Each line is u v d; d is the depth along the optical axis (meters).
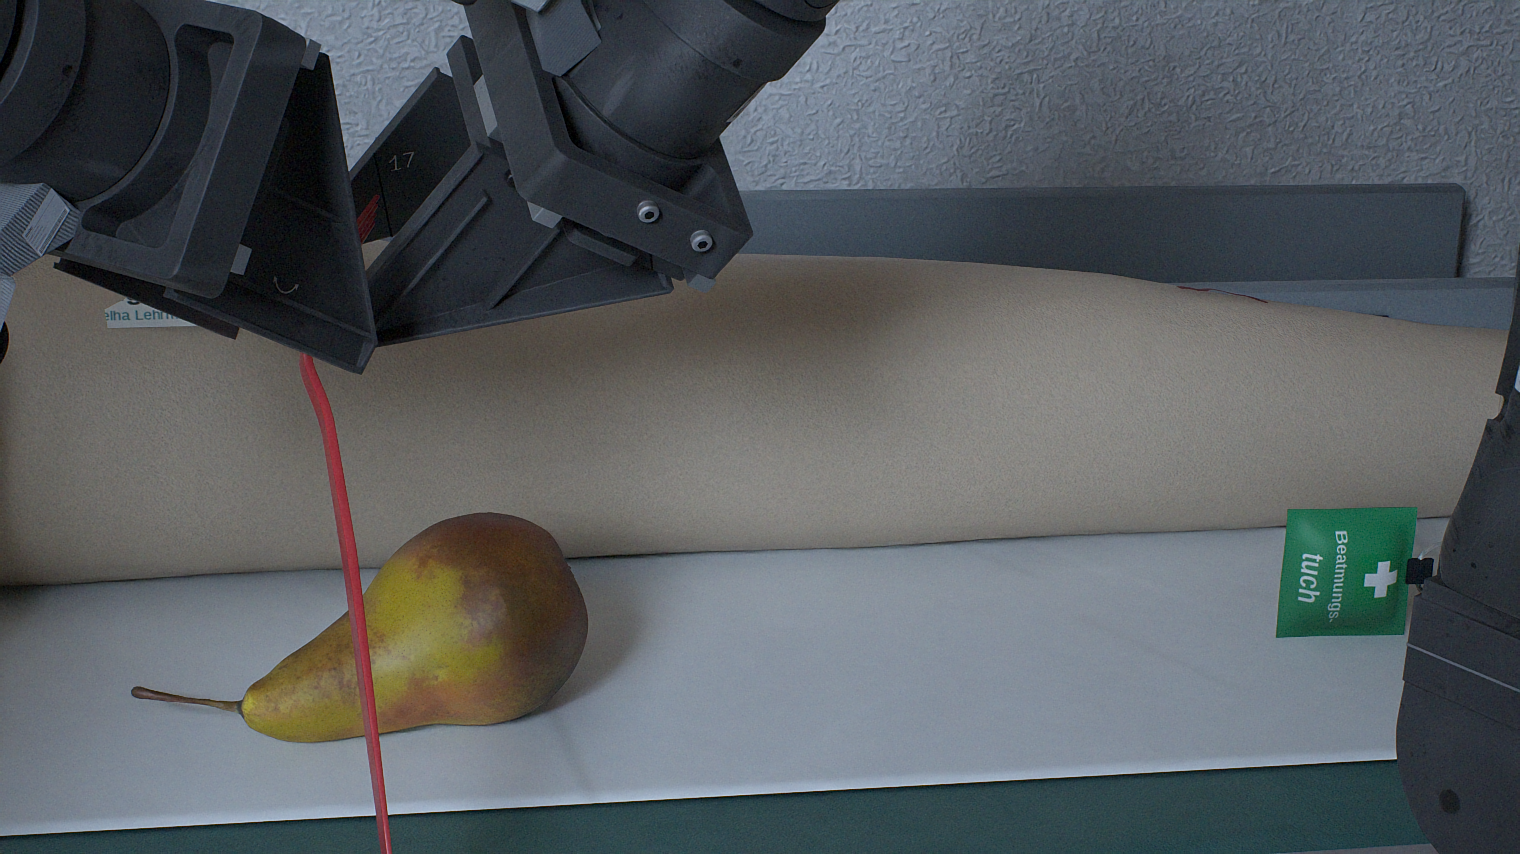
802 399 1.217
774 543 1.256
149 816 1.012
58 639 1.152
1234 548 1.305
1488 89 1.678
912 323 1.237
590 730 1.094
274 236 0.880
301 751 1.067
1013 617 1.217
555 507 1.208
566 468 1.201
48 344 1.138
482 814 1.028
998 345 1.245
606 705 1.116
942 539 1.278
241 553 1.187
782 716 1.114
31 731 1.072
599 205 0.906
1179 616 1.226
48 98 0.799
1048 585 1.253
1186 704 1.141
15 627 1.162
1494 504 0.730
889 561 1.271
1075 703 1.137
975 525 1.267
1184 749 1.102
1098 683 1.157
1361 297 1.444
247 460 1.158
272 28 0.827
